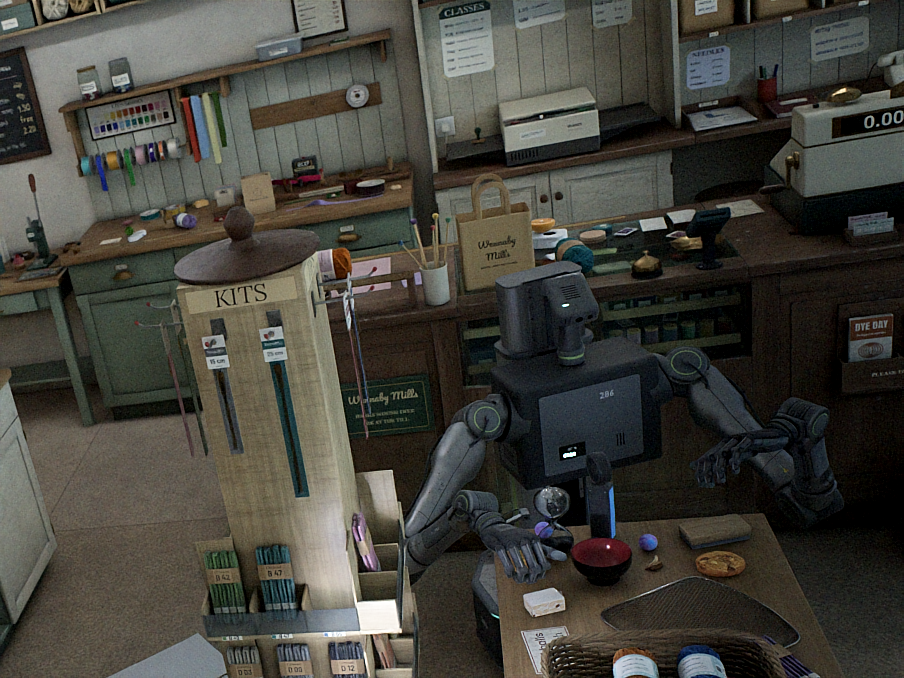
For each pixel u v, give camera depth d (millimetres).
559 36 4800
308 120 5258
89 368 5947
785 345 3229
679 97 4548
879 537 3358
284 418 1938
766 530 2337
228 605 2188
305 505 2069
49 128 5644
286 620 2161
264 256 1920
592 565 2349
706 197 4712
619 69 4793
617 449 2857
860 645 2984
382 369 3602
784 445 2319
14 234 5967
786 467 2612
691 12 4462
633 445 2855
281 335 1870
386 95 5111
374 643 2219
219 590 2174
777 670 1804
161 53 5320
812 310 3161
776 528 3501
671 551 2355
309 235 1985
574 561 2311
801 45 4568
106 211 5748
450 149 4975
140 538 4515
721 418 2722
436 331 3491
